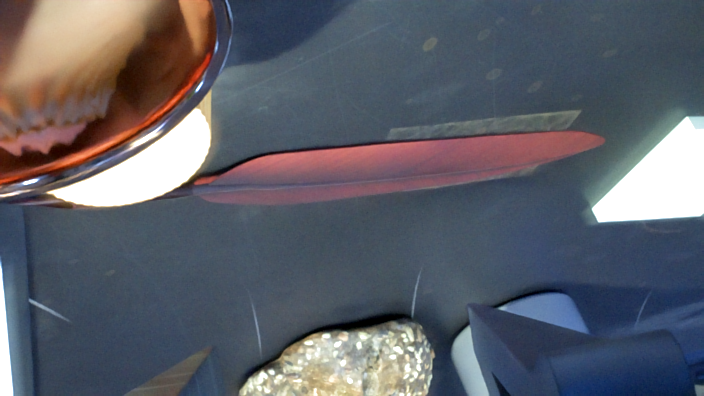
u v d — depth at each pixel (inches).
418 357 28.69
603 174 26.75
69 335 24.20
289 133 21.21
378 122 21.92
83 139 12.59
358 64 20.29
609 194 27.55
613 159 26.34
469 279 28.71
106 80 12.74
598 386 8.05
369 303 27.85
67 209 20.16
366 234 25.15
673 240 31.17
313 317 27.42
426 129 22.68
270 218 23.29
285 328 27.37
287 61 19.55
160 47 12.42
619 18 21.95
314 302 26.83
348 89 20.77
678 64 24.02
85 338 24.53
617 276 31.80
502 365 9.83
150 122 12.39
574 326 30.46
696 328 37.44
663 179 27.20
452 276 28.25
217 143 20.70
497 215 26.55
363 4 19.07
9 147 12.55
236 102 19.96
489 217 26.49
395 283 27.49
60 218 20.85
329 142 21.89
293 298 26.32
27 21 13.21
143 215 21.68
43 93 12.85
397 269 26.96
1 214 19.94
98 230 21.56
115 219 21.47
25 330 23.19
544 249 28.84
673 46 23.40
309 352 27.78
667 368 8.06
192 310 25.16
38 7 13.26
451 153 23.53
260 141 21.10
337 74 20.31
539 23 21.19
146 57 12.54
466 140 23.39
